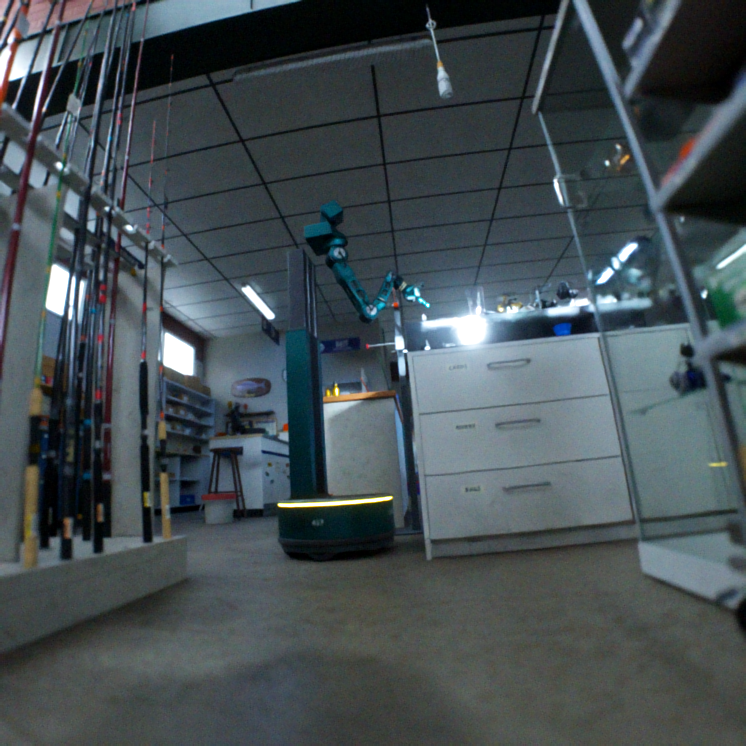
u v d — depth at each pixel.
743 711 0.410
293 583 1.296
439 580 1.204
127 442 1.529
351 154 3.818
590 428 1.557
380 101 3.248
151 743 0.452
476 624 0.805
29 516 0.863
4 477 0.949
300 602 1.069
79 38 2.422
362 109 3.317
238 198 4.302
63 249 1.518
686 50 0.700
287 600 1.095
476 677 0.581
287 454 5.744
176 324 7.234
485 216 4.899
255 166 3.865
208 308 6.894
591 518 1.475
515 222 5.041
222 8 2.269
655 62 0.725
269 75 2.513
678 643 0.598
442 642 0.729
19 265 1.115
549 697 0.501
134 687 0.596
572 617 0.777
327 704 0.537
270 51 2.439
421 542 1.986
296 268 2.186
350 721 0.491
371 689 0.572
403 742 0.439
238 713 0.520
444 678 0.588
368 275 6.207
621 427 1.071
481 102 3.288
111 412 1.474
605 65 0.909
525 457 1.568
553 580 1.062
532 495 1.529
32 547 0.849
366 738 0.452
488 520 1.530
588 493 1.499
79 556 0.988
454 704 0.512
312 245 2.293
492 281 6.625
